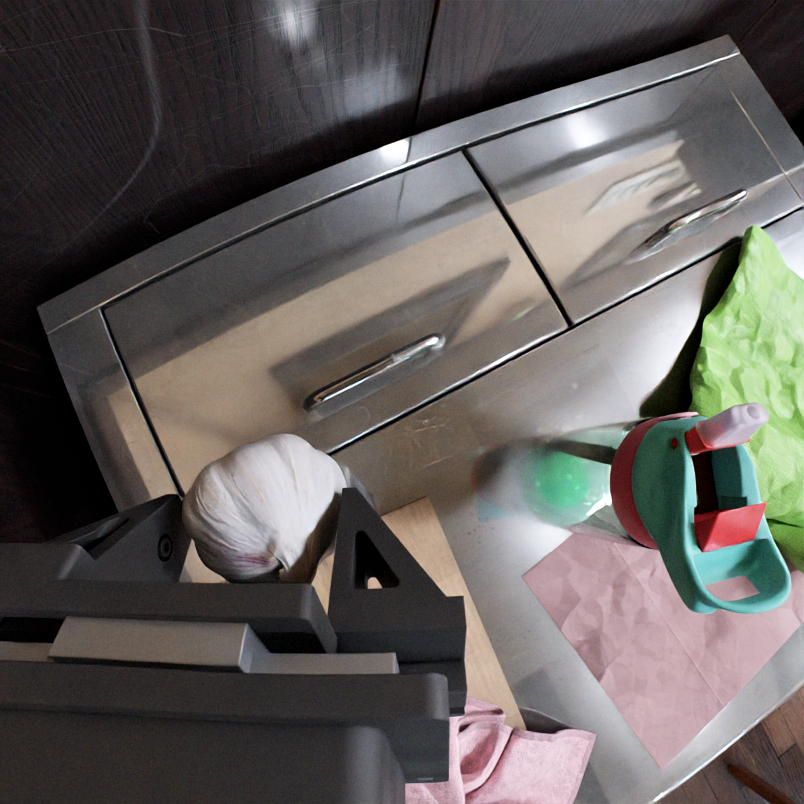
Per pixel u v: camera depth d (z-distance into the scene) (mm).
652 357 367
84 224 298
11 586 86
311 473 133
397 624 101
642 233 379
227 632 79
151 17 196
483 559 332
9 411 369
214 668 76
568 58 385
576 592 335
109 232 320
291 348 335
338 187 357
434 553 325
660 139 397
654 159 392
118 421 318
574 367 358
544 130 383
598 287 367
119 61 207
